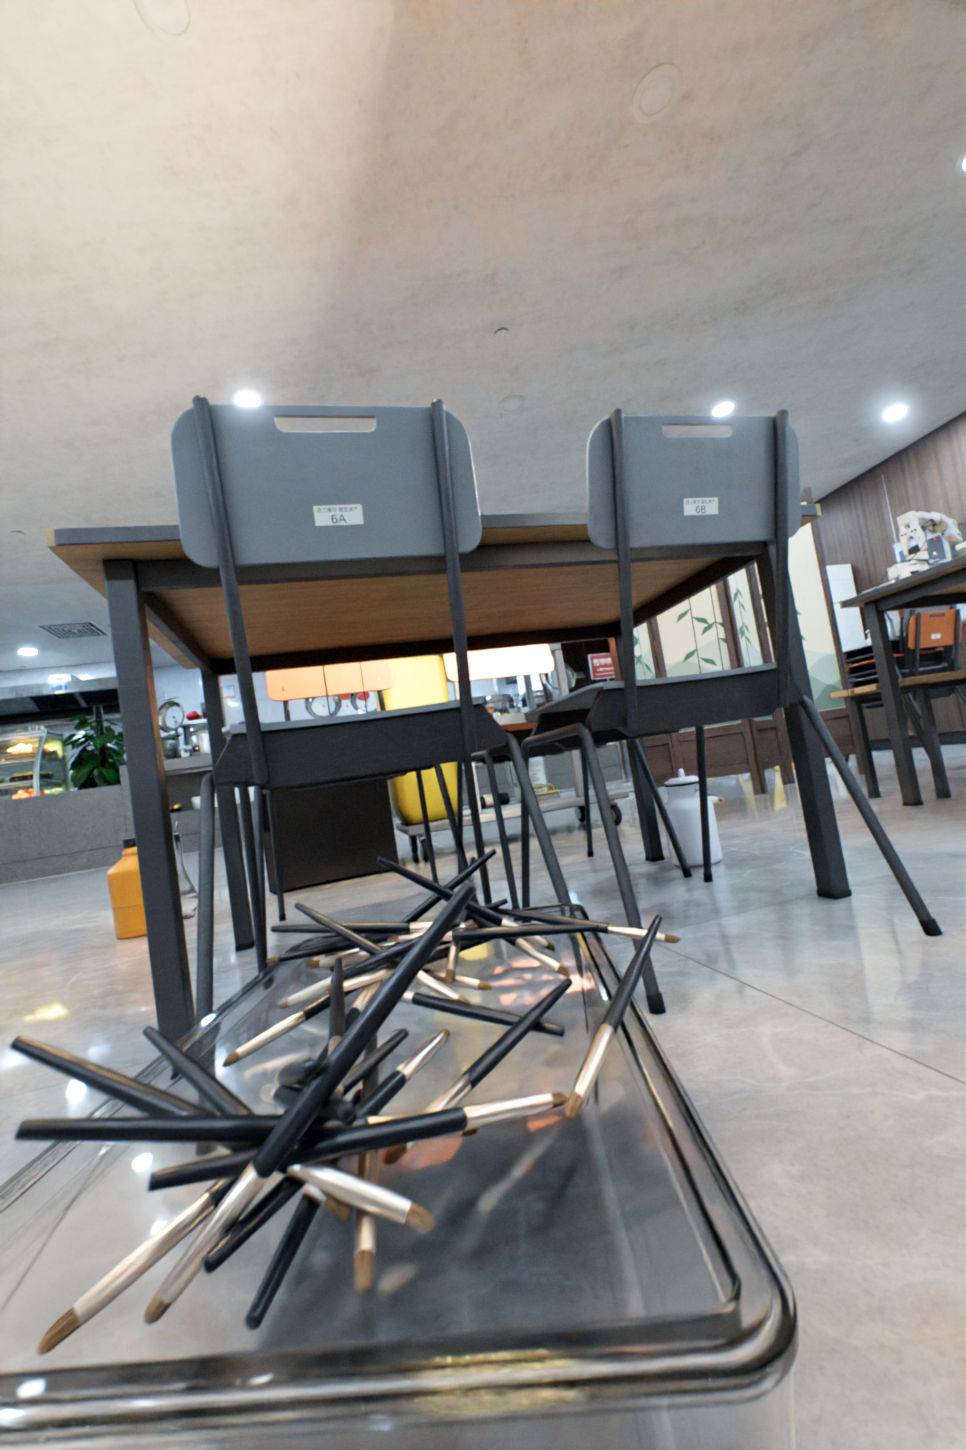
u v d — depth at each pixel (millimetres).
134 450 3343
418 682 2417
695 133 2071
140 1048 852
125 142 1833
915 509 4815
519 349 3009
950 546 4351
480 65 1775
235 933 1350
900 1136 444
